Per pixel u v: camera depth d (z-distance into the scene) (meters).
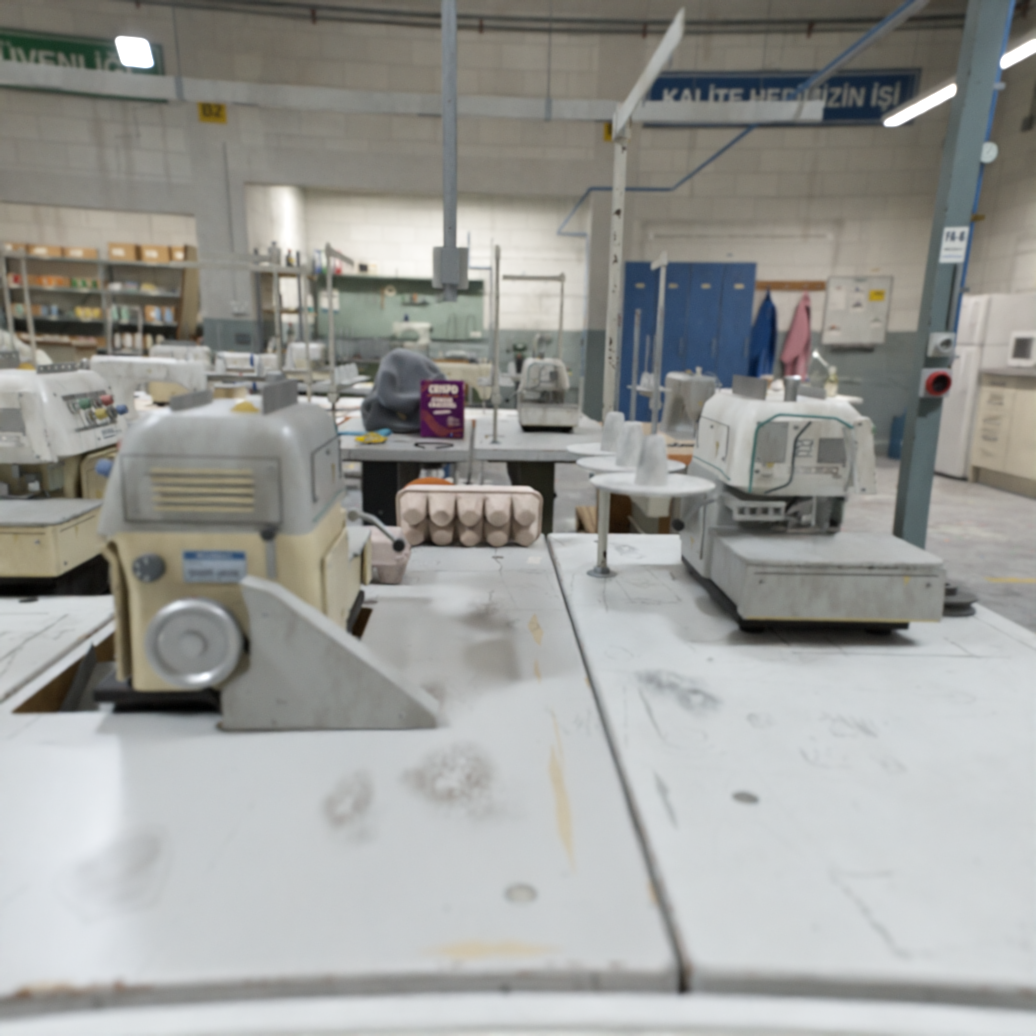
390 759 0.801
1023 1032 0.536
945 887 0.649
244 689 0.846
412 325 11.477
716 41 8.620
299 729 0.859
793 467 1.176
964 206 3.017
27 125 8.564
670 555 1.568
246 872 0.640
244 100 3.957
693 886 0.633
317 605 0.872
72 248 11.533
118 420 1.531
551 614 1.221
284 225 10.418
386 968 0.550
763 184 8.874
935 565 1.106
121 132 8.592
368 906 0.603
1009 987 0.562
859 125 8.788
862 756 0.835
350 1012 0.525
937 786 0.788
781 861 0.667
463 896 0.614
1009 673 1.058
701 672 1.025
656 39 8.596
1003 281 8.433
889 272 9.082
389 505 3.347
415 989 0.549
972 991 0.561
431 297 11.843
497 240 11.757
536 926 0.586
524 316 11.956
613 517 4.427
